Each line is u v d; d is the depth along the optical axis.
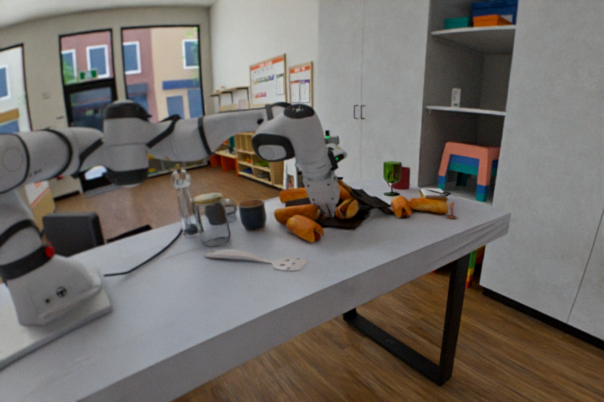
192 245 0.805
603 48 1.108
